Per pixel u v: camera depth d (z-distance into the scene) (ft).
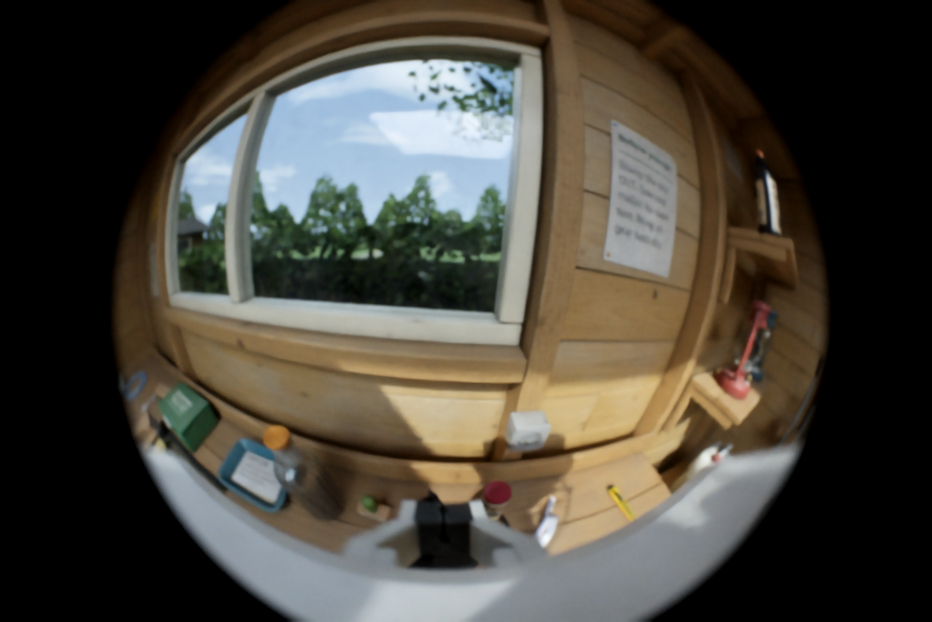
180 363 0.988
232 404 1.394
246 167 0.755
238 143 0.613
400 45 0.576
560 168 0.790
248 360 1.229
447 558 0.251
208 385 1.311
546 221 0.927
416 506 0.190
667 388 1.444
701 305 1.163
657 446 2.051
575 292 1.218
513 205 0.966
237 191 0.760
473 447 1.574
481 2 0.435
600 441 1.728
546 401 1.463
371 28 0.401
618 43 0.531
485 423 1.490
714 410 0.928
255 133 0.676
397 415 1.425
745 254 1.208
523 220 0.983
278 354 0.980
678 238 1.136
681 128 0.815
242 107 0.502
